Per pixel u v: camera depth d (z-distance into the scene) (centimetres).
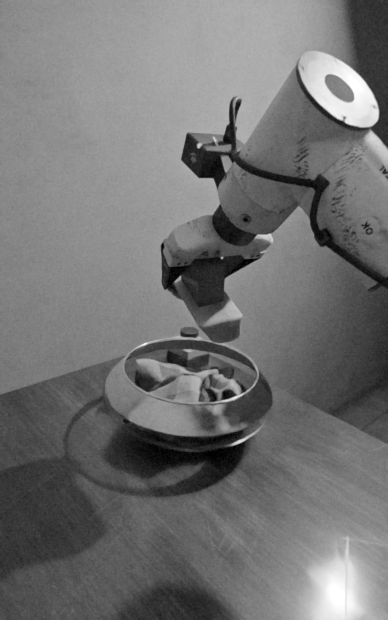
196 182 96.8
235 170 40.1
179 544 50.3
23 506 54.1
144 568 47.2
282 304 141.0
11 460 61.5
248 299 127.2
